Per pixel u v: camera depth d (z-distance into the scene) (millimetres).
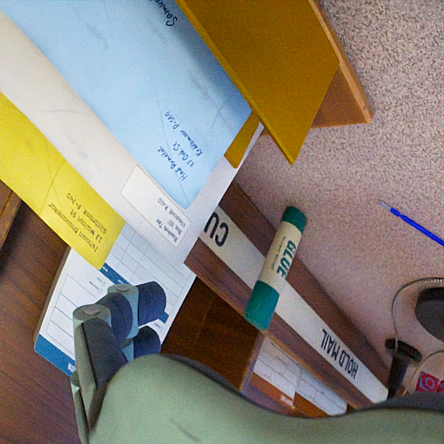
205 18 118
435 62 170
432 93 187
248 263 393
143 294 117
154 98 148
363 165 264
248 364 420
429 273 345
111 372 67
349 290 469
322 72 175
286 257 350
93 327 81
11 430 270
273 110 153
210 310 492
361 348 600
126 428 53
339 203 319
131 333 111
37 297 296
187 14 113
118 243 330
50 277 309
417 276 360
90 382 64
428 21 153
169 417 53
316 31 168
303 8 158
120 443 52
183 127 163
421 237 304
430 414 53
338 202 319
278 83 153
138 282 357
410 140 223
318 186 312
